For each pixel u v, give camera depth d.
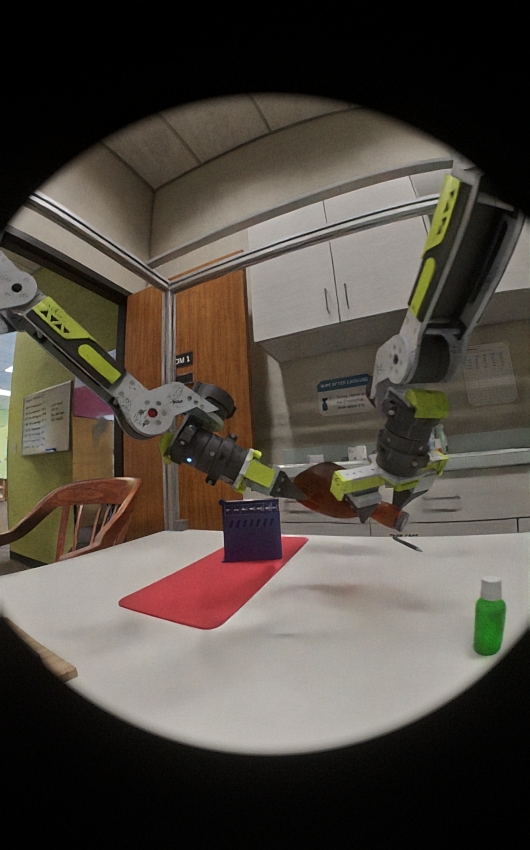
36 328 0.306
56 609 0.411
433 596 0.409
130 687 0.250
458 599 0.387
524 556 0.489
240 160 1.897
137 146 1.771
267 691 0.251
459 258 0.240
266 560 0.643
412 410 0.323
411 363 0.296
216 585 0.517
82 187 1.568
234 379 1.490
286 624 0.378
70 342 0.305
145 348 1.772
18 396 2.796
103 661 0.291
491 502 0.757
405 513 0.409
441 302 0.277
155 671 0.282
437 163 0.637
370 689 0.240
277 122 1.714
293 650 0.318
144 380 1.747
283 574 0.563
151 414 0.367
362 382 1.422
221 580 0.540
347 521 0.913
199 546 0.797
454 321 0.284
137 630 0.368
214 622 0.386
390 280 1.101
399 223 1.102
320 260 1.227
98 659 0.294
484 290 0.240
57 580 0.537
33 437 2.564
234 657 0.309
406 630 0.332
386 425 0.368
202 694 0.248
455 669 0.241
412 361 0.289
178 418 1.612
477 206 0.201
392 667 0.267
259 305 1.326
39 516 1.196
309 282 1.238
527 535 0.603
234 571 0.585
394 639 0.317
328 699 0.234
